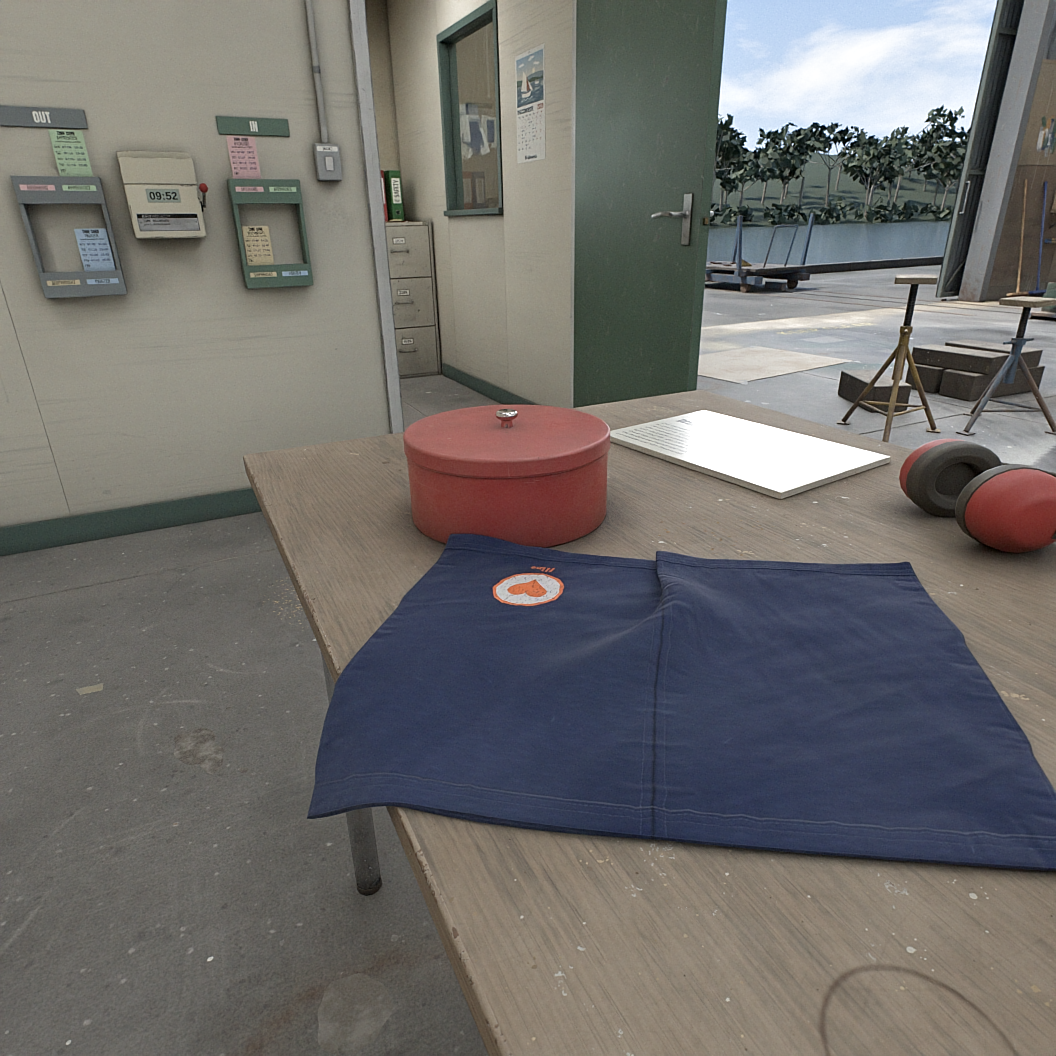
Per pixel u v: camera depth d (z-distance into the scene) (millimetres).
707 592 534
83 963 1075
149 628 1962
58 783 1422
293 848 1260
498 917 302
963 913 301
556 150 3234
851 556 614
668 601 495
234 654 1834
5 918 1149
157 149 2230
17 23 1998
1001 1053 252
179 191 2184
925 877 317
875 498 738
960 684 439
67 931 1124
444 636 500
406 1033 971
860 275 12650
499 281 4030
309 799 1366
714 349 5934
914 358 4410
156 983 1044
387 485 804
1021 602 537
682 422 998
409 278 4839
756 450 871
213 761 1468
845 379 4229
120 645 1886
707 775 371
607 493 767
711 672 453
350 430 2807
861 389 4032
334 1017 992
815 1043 255
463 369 4794
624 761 382
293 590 2148
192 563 2336
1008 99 7836
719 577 573
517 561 606
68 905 1167
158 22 2128
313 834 1288
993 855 323
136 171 2121
